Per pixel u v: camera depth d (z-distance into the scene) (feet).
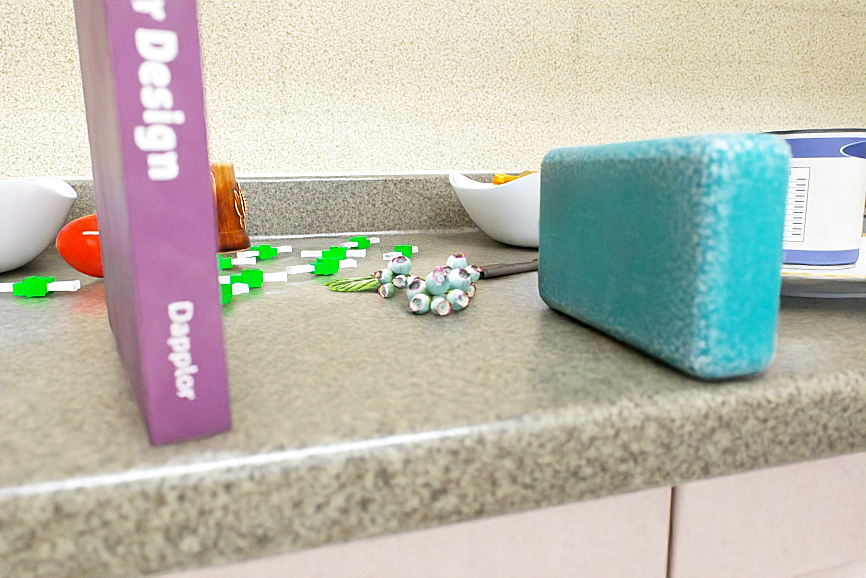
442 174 2.725
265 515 0.624
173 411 0.634
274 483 0.621
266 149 2.551
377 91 2.637
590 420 0.720
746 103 3.162
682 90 3.046
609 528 0.872
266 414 0.713
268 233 2.547
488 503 0.695
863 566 1.057
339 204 2.608
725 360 0.768
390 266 1.394
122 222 0.641
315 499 0.636
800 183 1.485
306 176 2.566
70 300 1.383
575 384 0.797
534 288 1.445
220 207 2.133
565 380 0.813
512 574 0.840
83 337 1.065
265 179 2.512
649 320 0.872
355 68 2.595
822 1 3.185
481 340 1.010
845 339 0.985
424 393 0.773
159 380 0.623
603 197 0.975
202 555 0.613
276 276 1.505
